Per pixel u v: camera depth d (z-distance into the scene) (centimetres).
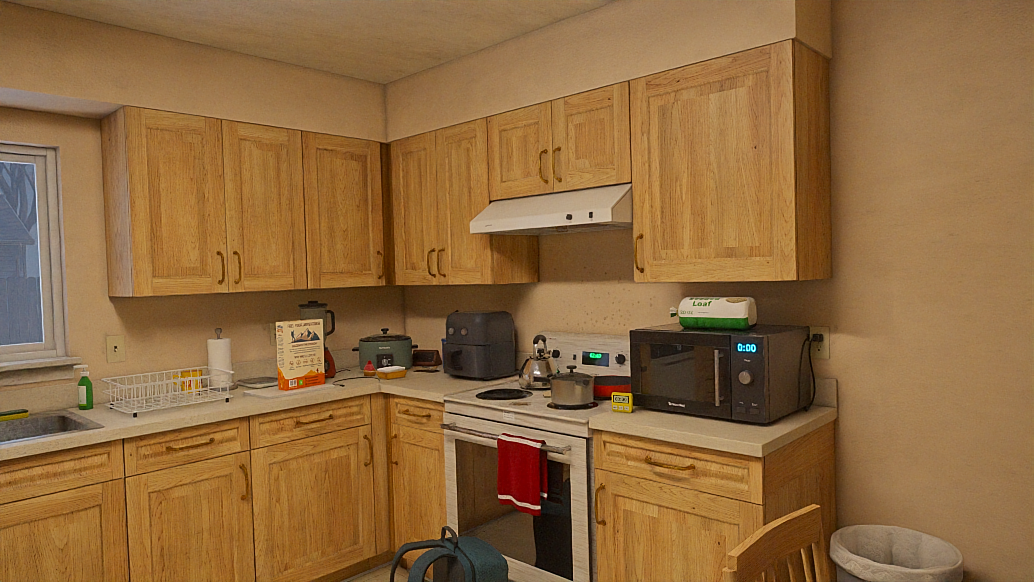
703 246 234.3
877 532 216.1
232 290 297.4
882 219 225.3
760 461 194.1
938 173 213.7
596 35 261.7
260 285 306.7
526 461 242.6
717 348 219.8
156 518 249.1
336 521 303.5
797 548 146.1
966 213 209.0
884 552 213.5
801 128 216.1
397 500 316.2
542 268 329.7
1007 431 204.1
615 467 229.4
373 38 288.0
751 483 196.3
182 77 282.4
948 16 210.1
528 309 337.2
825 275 231.7
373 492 317.9
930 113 214.5
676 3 237.6
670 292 281.5
